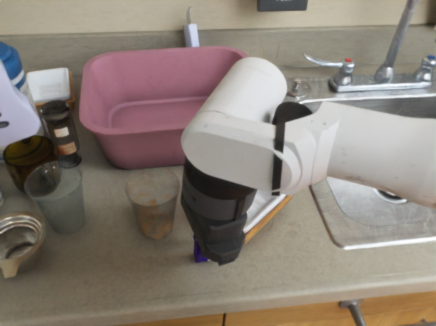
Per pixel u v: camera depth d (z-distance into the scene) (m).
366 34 0.992
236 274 0.585
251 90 0.368
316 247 0.624
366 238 0.636
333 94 0.936
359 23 0.989
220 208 0.433
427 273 0.596
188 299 0.554
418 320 0.797
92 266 0.587
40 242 0.548
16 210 0.658
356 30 0.980
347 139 0.322
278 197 0.631
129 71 0.841
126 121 0.836
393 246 0.630
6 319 0.526
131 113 0.857
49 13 0.877
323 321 0.741
